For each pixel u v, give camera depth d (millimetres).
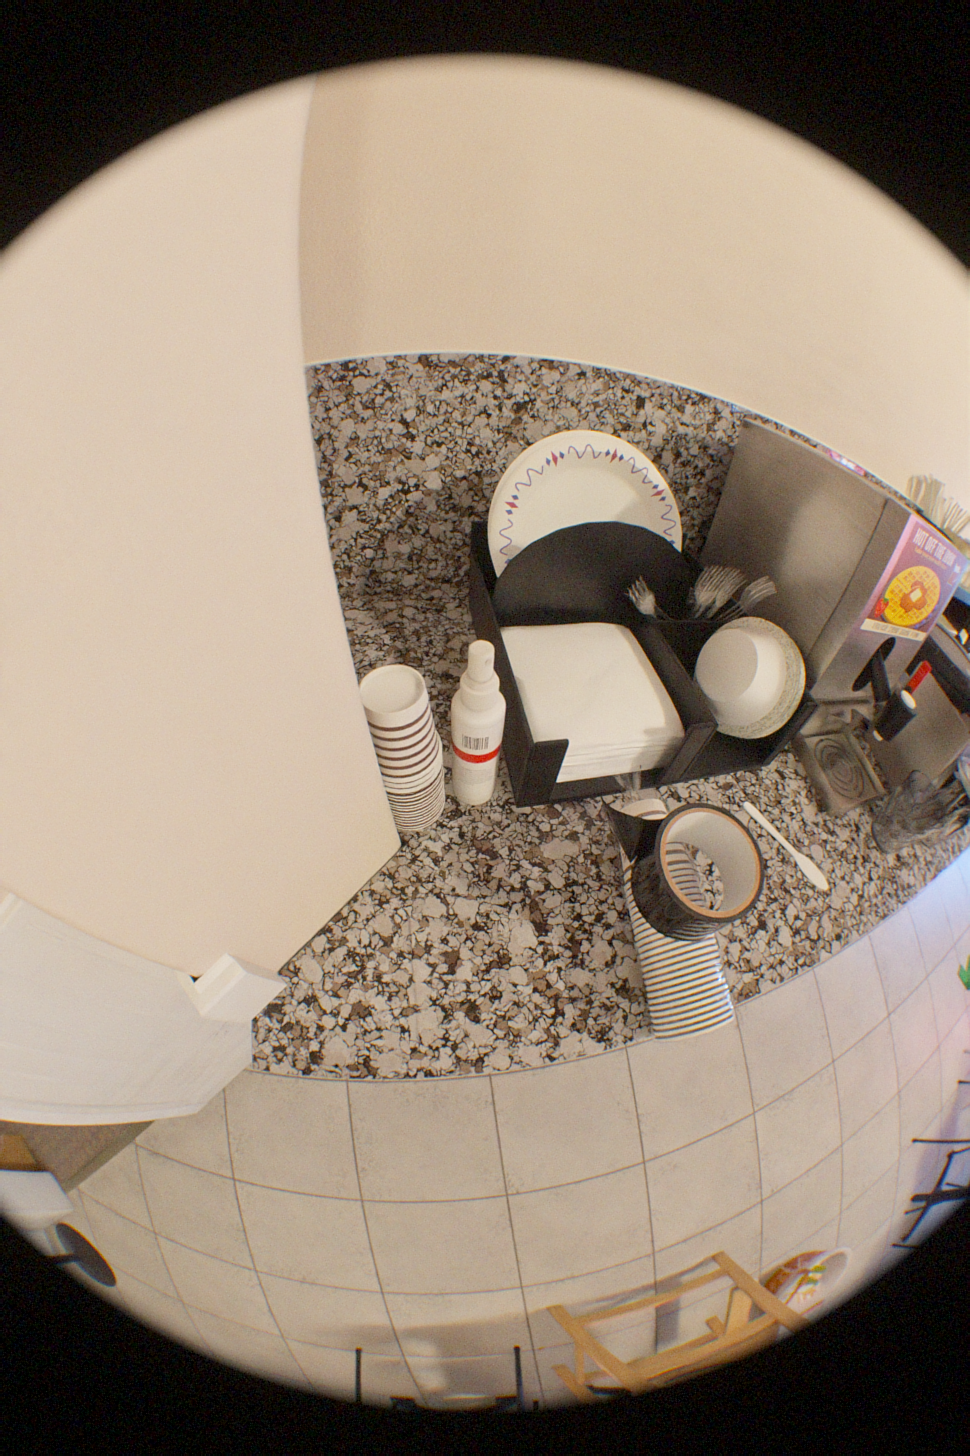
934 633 355
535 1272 428
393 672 298
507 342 365
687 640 471
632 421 440
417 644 549
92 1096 320
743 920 322
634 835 282
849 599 298
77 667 87
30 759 80
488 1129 774
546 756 335
